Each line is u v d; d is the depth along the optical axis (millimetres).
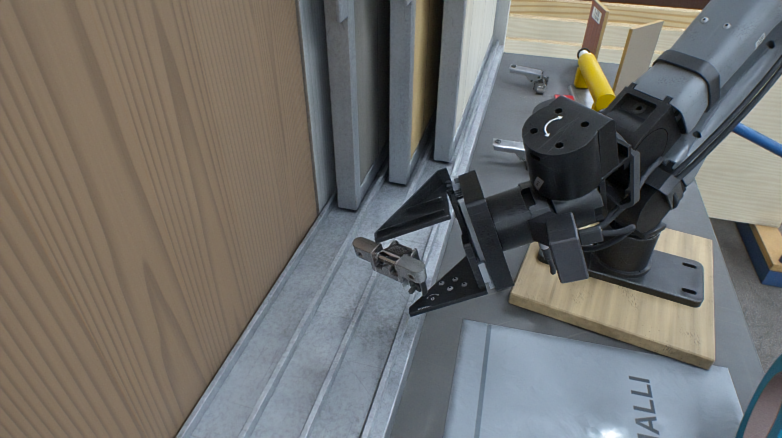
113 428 352
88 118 287
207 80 389
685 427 480
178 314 405
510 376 524
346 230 665
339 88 588
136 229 341
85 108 284
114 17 293
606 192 469
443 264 658
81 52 275
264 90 478
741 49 456
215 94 402
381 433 443
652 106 470
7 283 256
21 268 262
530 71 1089
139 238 345
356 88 601
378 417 455
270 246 549
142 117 329
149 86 330
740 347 555
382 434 442
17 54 241
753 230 1965
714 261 666
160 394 399
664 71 472
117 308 336
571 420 485
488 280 488
